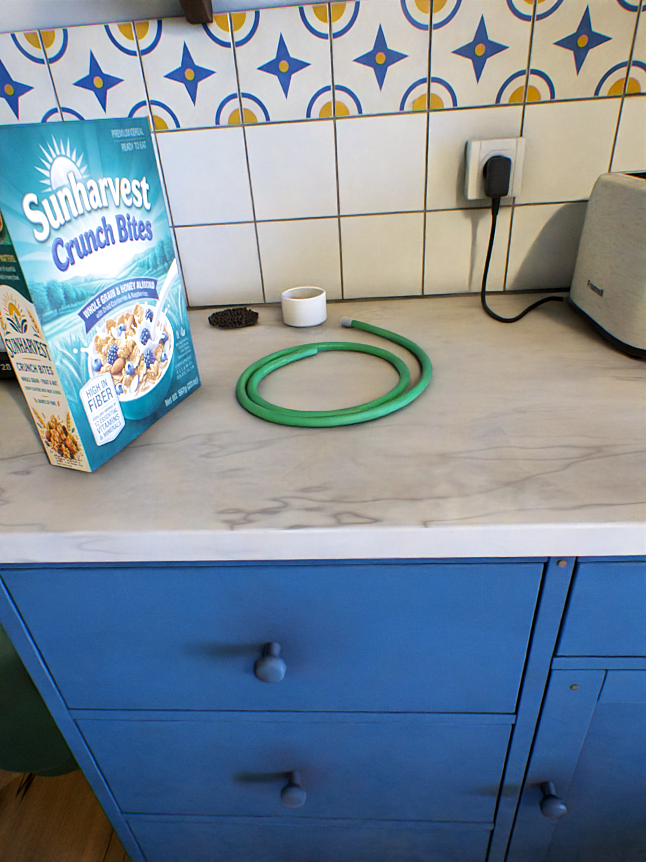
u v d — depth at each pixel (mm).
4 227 415
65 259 468
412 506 458
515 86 782
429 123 811
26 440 601
